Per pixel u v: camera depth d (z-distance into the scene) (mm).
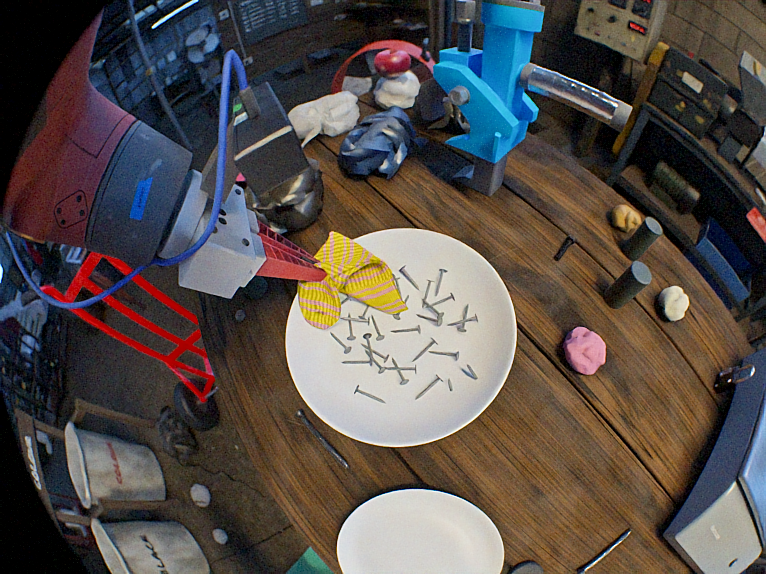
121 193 64
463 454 249
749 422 164
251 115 99
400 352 288
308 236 370
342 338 294
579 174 436
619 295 293
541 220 381
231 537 684
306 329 277
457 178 409
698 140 801
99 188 50
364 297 291
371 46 1089
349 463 243
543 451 247
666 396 262
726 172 725
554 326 309
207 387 936
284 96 2436
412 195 402
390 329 300
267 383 278
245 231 157
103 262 1099
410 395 267
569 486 227
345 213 388
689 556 121
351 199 401
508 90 240
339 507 221
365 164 382
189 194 110
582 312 316
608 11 657
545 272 341
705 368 272
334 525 210
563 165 446
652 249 363
